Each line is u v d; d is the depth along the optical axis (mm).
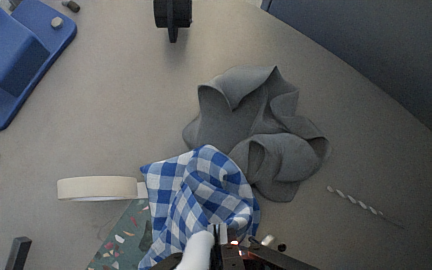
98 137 379
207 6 420
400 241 356
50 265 344
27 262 343
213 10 418
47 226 354
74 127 381
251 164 351
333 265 350
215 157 330
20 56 333
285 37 412
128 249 350
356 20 446
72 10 411
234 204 336
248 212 310
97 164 372
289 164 342
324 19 496
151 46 405
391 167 377
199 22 414
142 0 421
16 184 364
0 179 364
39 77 386
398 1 352
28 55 346
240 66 363
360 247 355
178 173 357
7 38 328
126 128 382
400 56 442
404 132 387
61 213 358
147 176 354
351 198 364
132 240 353
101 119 383
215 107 381
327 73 402
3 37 328
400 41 414
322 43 558
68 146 376
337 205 366
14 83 350
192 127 376
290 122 354
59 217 357
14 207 357
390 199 368
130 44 405
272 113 379
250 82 351
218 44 407
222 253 205
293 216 363
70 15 415
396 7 364
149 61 400
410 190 370
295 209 365
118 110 386
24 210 357
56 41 391
